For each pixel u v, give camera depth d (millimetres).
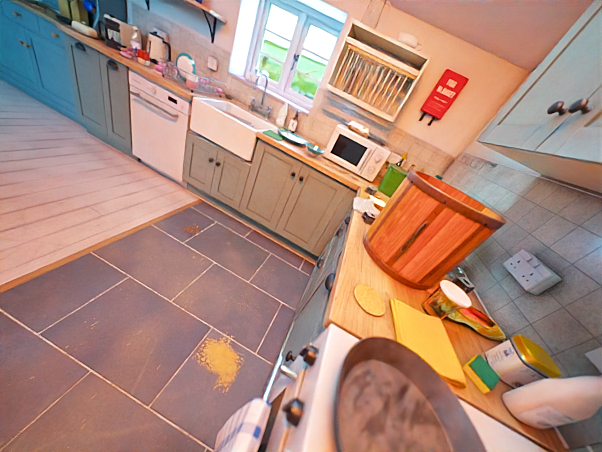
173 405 902
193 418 895
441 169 1805
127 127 1910
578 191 721
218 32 1881
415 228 638
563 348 553
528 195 899
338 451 306
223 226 1915
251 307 1403
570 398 414
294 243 1982
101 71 1739
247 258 1729
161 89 1648
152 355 1003
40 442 708
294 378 482
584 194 699
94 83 1822
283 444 363
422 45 1410
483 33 1349
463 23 1355
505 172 1103
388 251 709
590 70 554
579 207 693
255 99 1966
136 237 1466
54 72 2080
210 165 1813
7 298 954
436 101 1595
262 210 1861
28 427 721
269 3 1909
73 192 1546
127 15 2060
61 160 1746
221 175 1832
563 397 418
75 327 970
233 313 1321
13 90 2258
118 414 822
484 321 726
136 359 969
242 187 1810
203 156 1804
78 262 1191
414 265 671
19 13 1901
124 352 971
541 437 461
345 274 632
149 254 1405
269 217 1870
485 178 1233
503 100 1509
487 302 817
